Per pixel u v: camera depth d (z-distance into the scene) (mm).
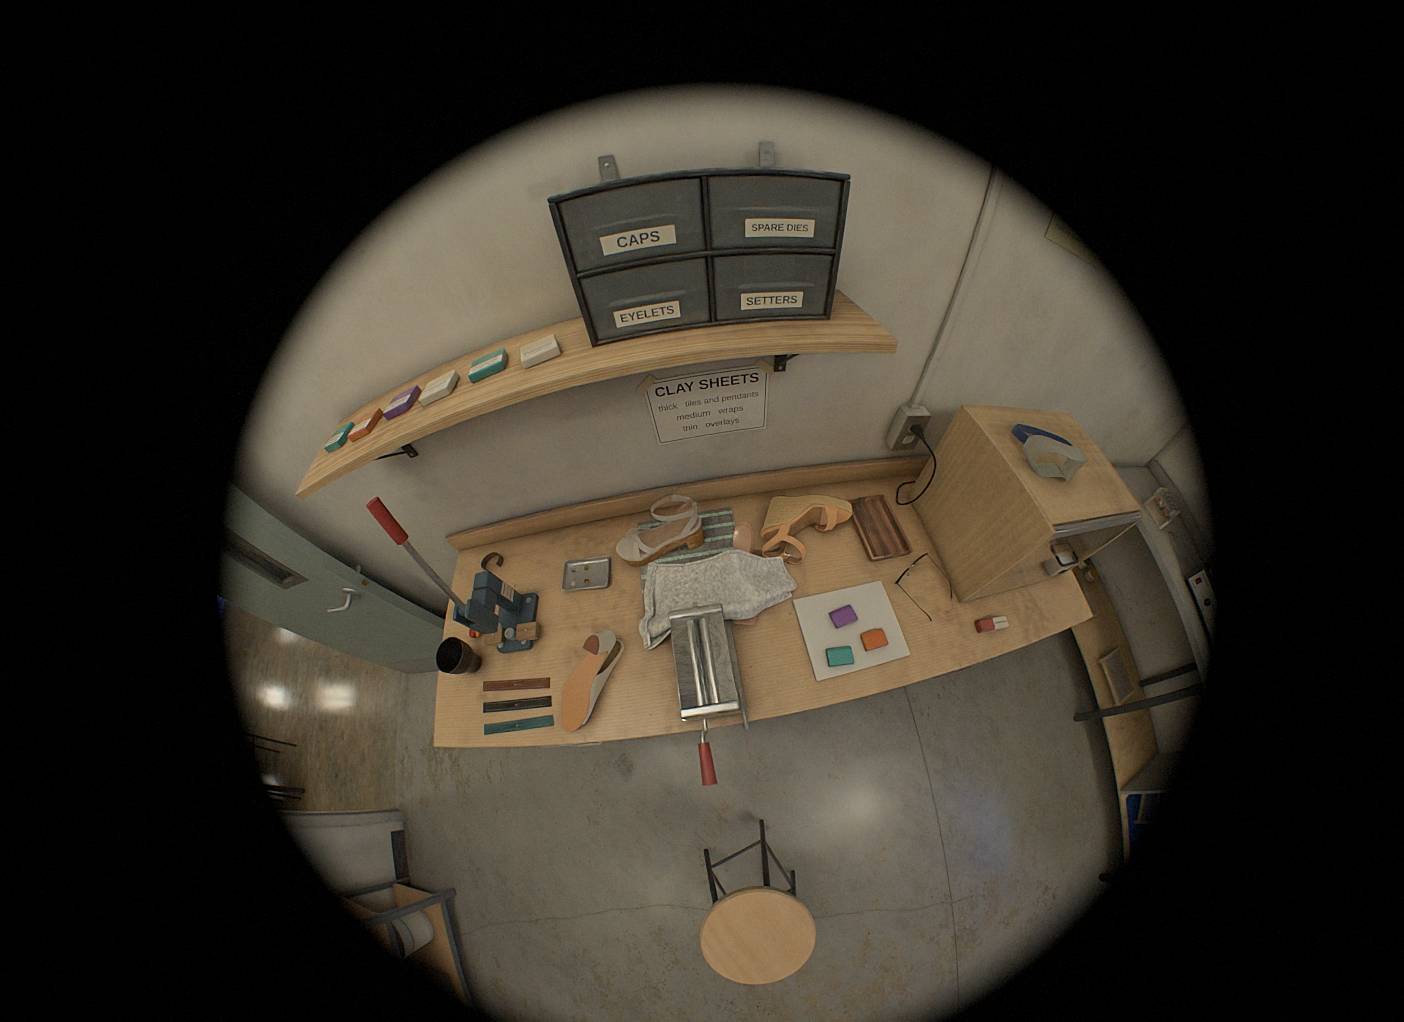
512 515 860
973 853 1100
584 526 919
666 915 1102
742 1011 845
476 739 665
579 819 1308
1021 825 1113
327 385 365
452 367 427
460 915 1025
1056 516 466
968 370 622
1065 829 1040
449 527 836
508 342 438
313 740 1399
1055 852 996
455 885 1105
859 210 334
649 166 264
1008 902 934
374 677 1629
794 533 847
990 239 338
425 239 254
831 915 1062
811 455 855
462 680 731
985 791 1229
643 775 1399
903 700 1478
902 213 329
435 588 1110
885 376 642
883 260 410
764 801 1326
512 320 424
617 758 1436
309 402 368
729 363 587
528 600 797
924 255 393
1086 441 566
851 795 1307
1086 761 1180
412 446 571
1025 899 916
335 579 682
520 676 734
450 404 365
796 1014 816
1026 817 1126
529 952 971
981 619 733
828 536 861
